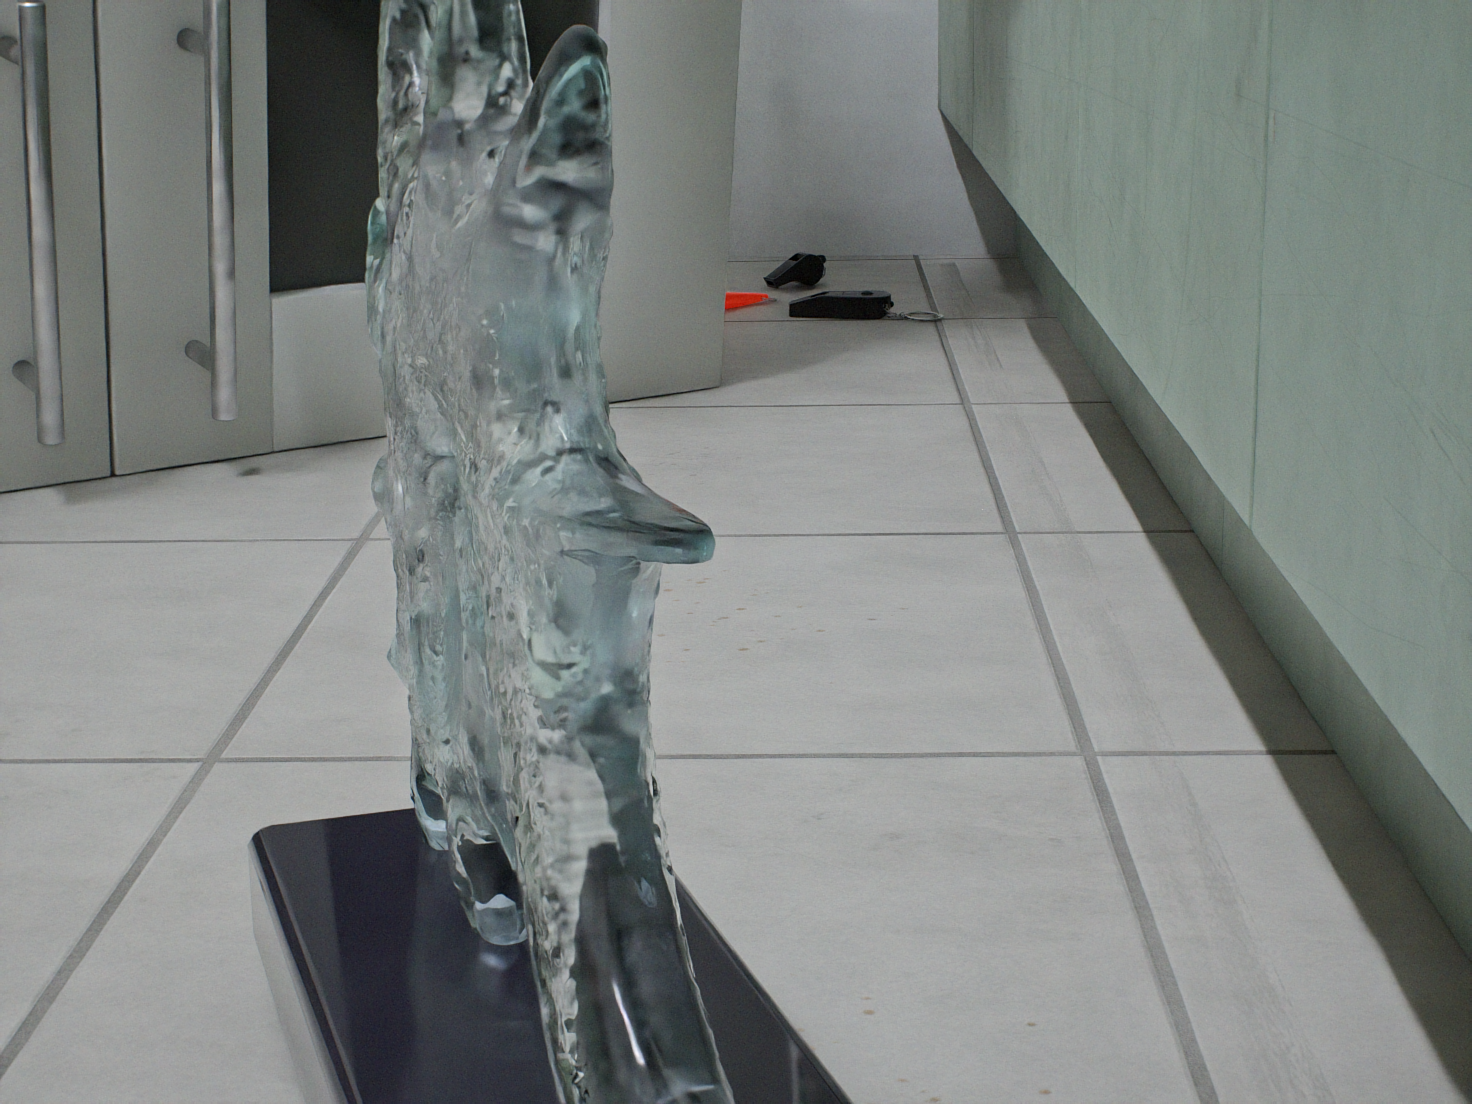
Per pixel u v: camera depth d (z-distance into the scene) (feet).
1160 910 2.261
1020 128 4.067
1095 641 3.090
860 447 4.227
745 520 3.734
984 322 5.478
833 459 4.138
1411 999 2.068
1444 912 2.219
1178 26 2.373
